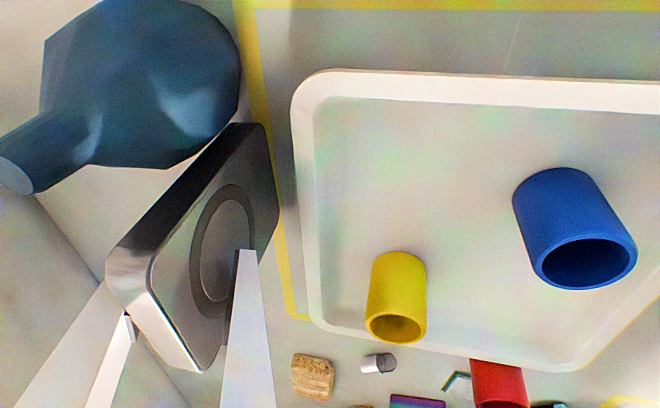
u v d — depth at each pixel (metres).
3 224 0.250
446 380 0.296
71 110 0.091
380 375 0.316
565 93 0.112
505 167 0.153
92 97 0.092
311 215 0.173
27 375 0.281
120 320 0.106
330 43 0.138
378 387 0.333
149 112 0.100
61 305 0.305
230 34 0.140
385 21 0.129
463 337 0.226
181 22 0.108
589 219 0.121
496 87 0.116
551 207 0.133
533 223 0.136
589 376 0.248
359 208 0.186
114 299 0.109
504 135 0.144
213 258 0.131
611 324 0.178
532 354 0.216
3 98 0.195
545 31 0.121
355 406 0.376
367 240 0.201
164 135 0.108
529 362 0.215
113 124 0.096
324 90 0.129
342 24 0.133
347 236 0.202
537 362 0.214
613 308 0.173
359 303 0.241
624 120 0.130
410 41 0.132
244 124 0.160
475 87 0.117
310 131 0.142
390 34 0.132
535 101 0.116
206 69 0.113
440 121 0.146
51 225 0.287
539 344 0.220
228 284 0.146
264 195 0.178
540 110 0.133
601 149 0.139
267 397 0.099
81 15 0.106
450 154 0.154
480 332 0.226
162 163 0.120
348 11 0.130
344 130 0.158
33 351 0.284
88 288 0.331
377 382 0.327
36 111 0.196
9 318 0.262
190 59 0.109
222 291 0.141
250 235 0.165
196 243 0.119
